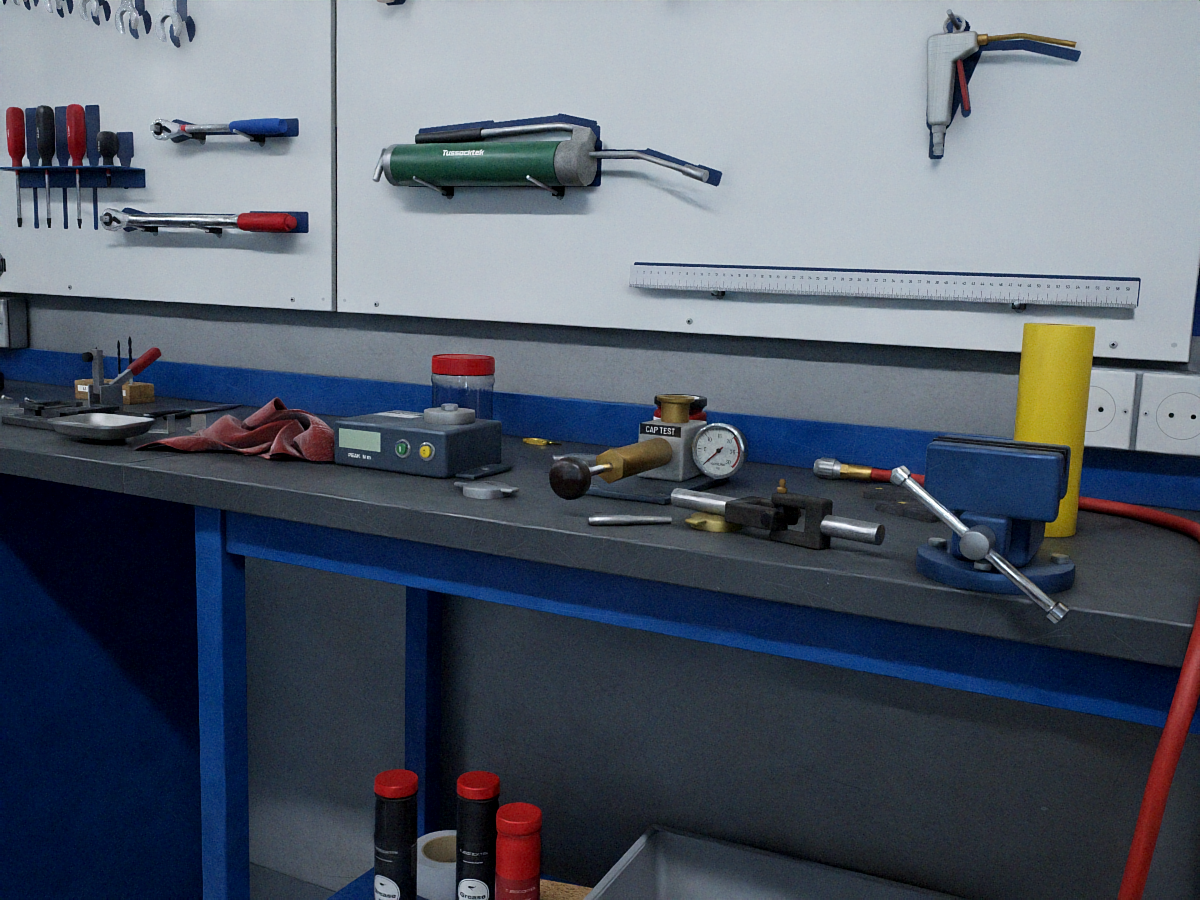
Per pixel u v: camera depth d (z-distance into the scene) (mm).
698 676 1606
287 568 1930
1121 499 1312
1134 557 1055
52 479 1412
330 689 1919
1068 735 1389
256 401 1889
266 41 1774
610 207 1544
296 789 1982
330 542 1272
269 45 1773
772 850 1586
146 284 1954
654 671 1636
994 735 1429
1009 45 1296
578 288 1581
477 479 1329
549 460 1473
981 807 1448
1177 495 1285
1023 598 908
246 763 1413
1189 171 1231
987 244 1333
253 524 1321
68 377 2088
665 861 1504
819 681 1525
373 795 1904
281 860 2020
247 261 1846
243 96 1808
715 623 1072
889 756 1494
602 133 1536
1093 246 1282
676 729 1632
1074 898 1409
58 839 1765
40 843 1738
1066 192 1288
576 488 1118
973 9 1309
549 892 1616
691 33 1464
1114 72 1252
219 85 1828
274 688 1977
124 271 1974
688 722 1622
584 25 1529
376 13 1676
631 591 1108
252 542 1325
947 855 1475
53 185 2022
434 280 1687
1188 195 1234
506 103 1597
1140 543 1113
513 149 1537
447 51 1630
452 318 1682
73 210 2013
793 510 1080
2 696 1656
